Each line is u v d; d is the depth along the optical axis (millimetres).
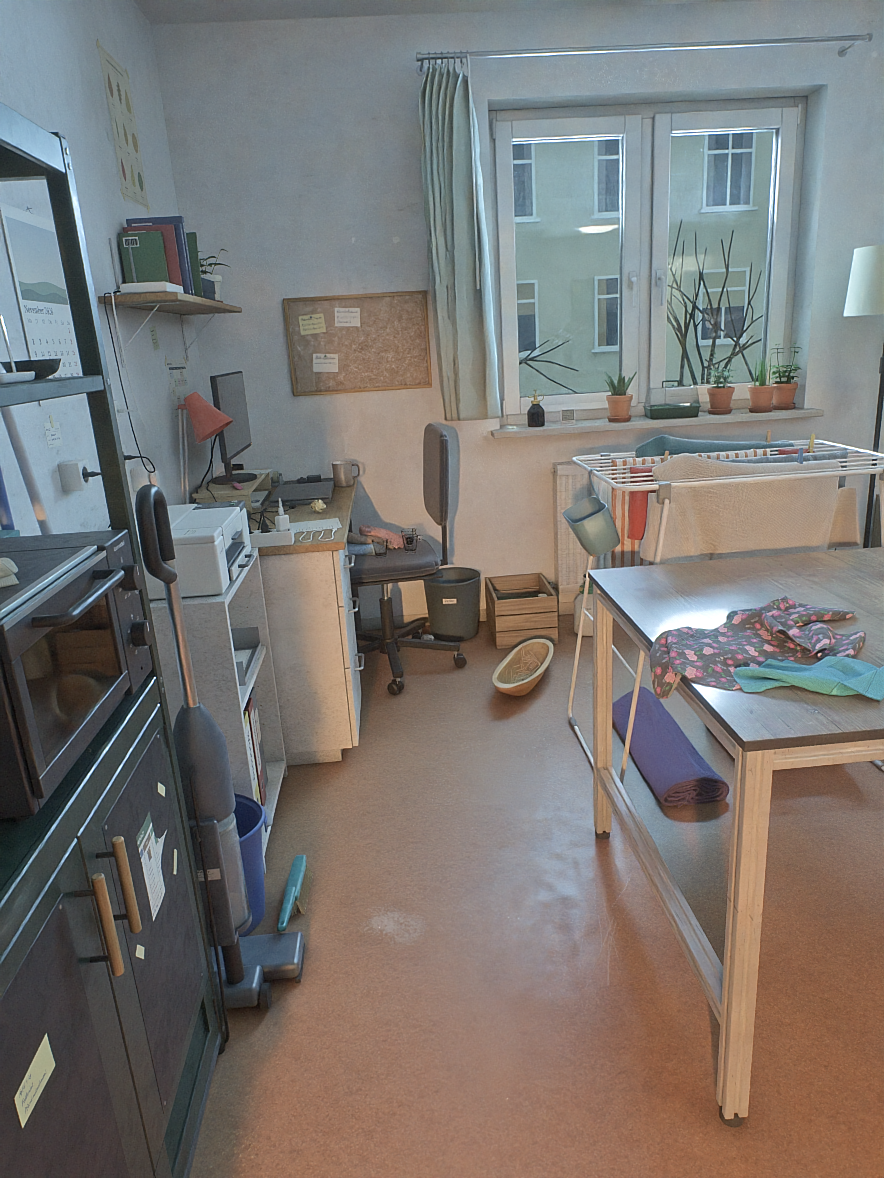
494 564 3703
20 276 1721
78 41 2202
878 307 3128
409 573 2968
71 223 1094
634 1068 1449
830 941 1715
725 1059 1302
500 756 2550
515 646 3428
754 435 3615
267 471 3213
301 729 2529
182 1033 1287
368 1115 1392
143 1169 1079
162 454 2700
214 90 3065
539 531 3672
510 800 2306
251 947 1733
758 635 1428
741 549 2130
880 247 3088
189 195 3163
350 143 3151
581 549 3582
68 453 1916
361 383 3410
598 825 2090
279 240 3235
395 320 3346
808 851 2007
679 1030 1522
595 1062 1466
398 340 3370
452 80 2933
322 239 3246
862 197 3351
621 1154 1300
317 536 2437
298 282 3286
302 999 1648
